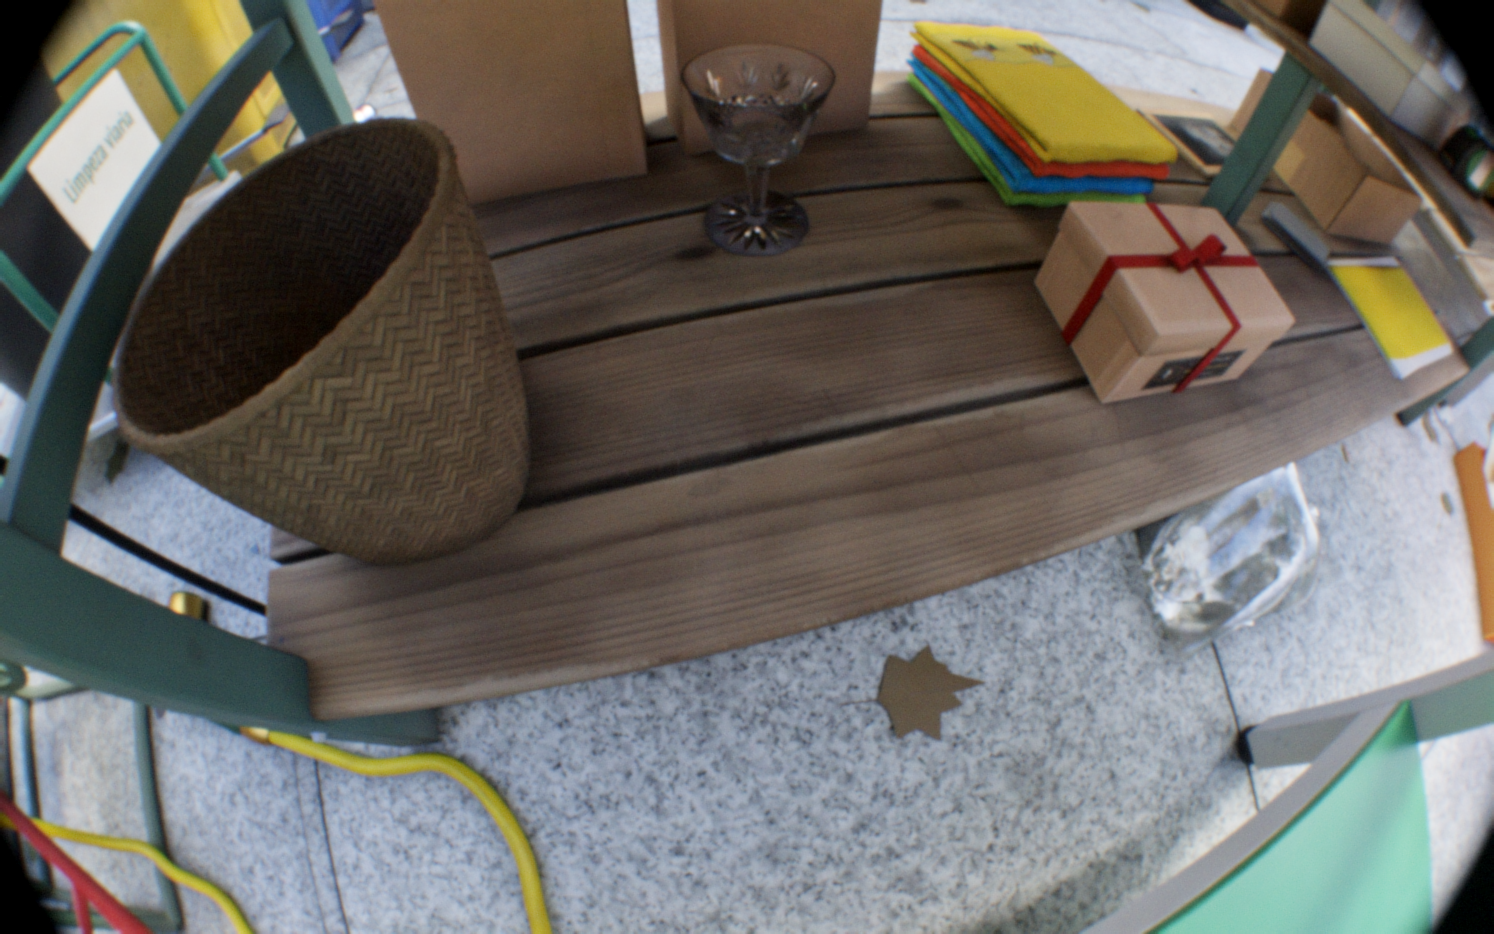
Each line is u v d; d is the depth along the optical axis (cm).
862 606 32.3
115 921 21.6
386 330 18.3
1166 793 42.4
